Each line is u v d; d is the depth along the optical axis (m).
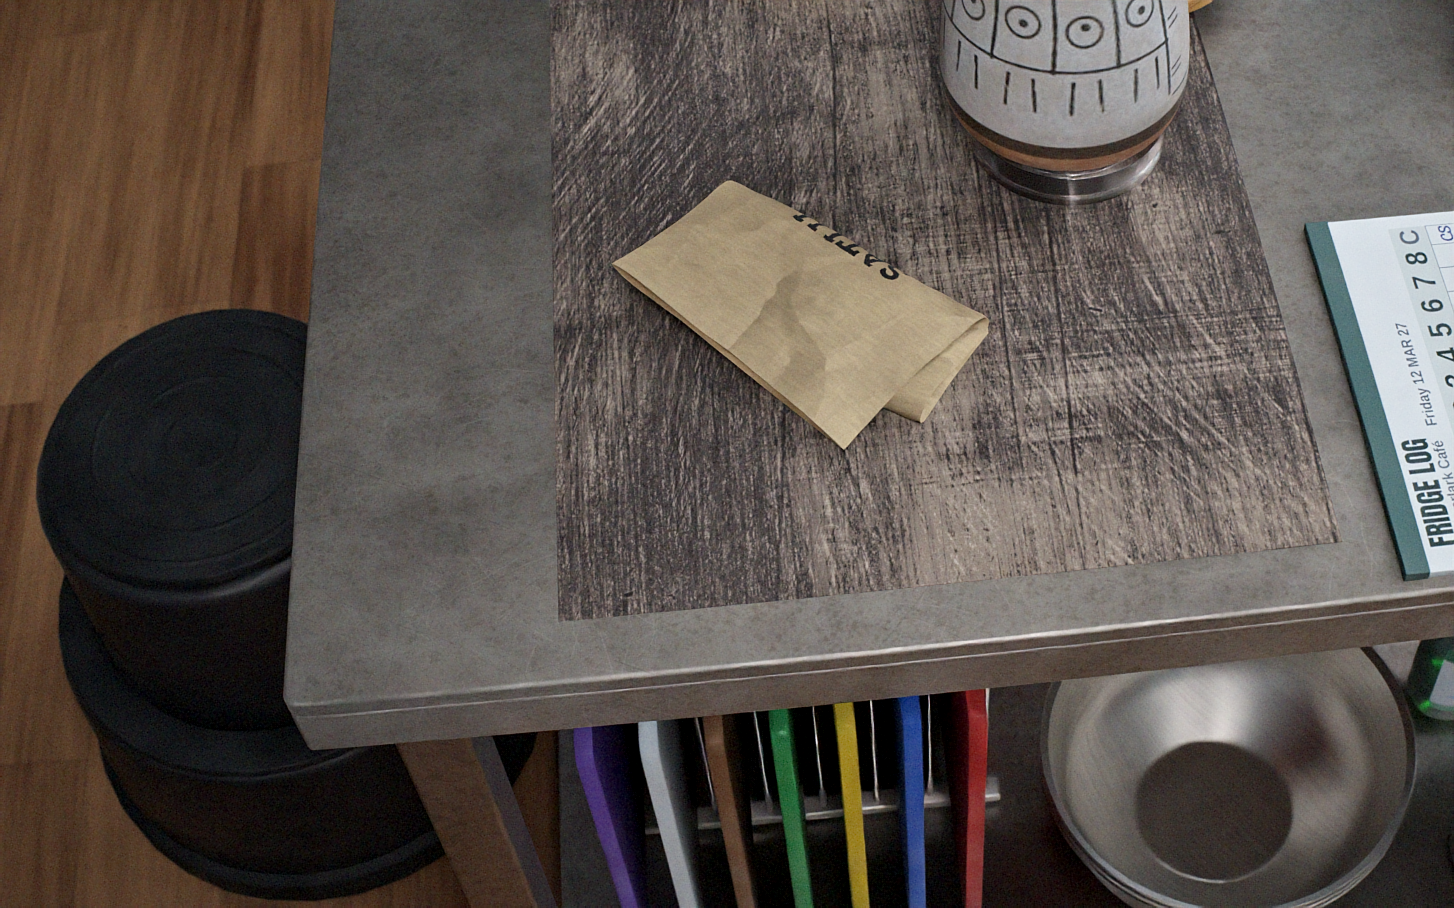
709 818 1.604
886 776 1.628
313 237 2.356
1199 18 1.162
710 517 0.996
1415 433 0.981
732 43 1.181
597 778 1.327
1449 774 1.578
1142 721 1.594
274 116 2.477
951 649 0.947
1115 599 0.951
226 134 2.468
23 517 2.166
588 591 0.979
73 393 1.718
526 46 1.197
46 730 2.012
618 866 1.430
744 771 1.551
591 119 1.156
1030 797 1.606
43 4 2.647
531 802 1.922
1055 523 0.976
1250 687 1.591
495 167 1.143
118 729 1.763
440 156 1.152
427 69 1.194
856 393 1.013
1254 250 1.060
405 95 1.183
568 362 1.059
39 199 2.438
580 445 1.028
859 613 0.959
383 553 1.003
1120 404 1.012
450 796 1.099
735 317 1.046
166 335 1.744
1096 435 1.003
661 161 1.133
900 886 1.573
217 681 1.693
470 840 1.142
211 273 2.340
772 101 1.151
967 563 0.968
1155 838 1.555
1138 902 1.431
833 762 1.640
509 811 1.153
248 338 1.734
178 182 2.429
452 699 0.959
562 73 1.180
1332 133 1.103
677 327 1.065
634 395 1.043
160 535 1.626
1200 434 0.997
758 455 1.015
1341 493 0.971
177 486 1.652
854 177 1.113
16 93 2.552
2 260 2.386
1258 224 1.071
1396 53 1.134
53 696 2.034
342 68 1.201
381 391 1.060
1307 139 1.102
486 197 1.131
